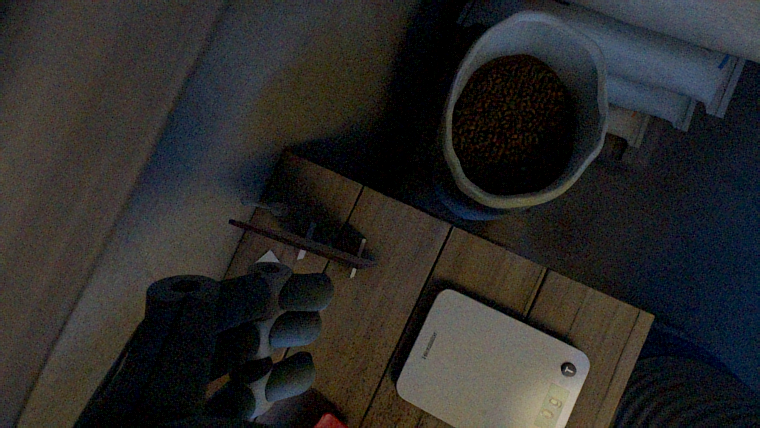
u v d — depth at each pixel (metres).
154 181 0.291
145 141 0.056
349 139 0.732
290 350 0.445
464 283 0.423
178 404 0.074
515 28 0.543
